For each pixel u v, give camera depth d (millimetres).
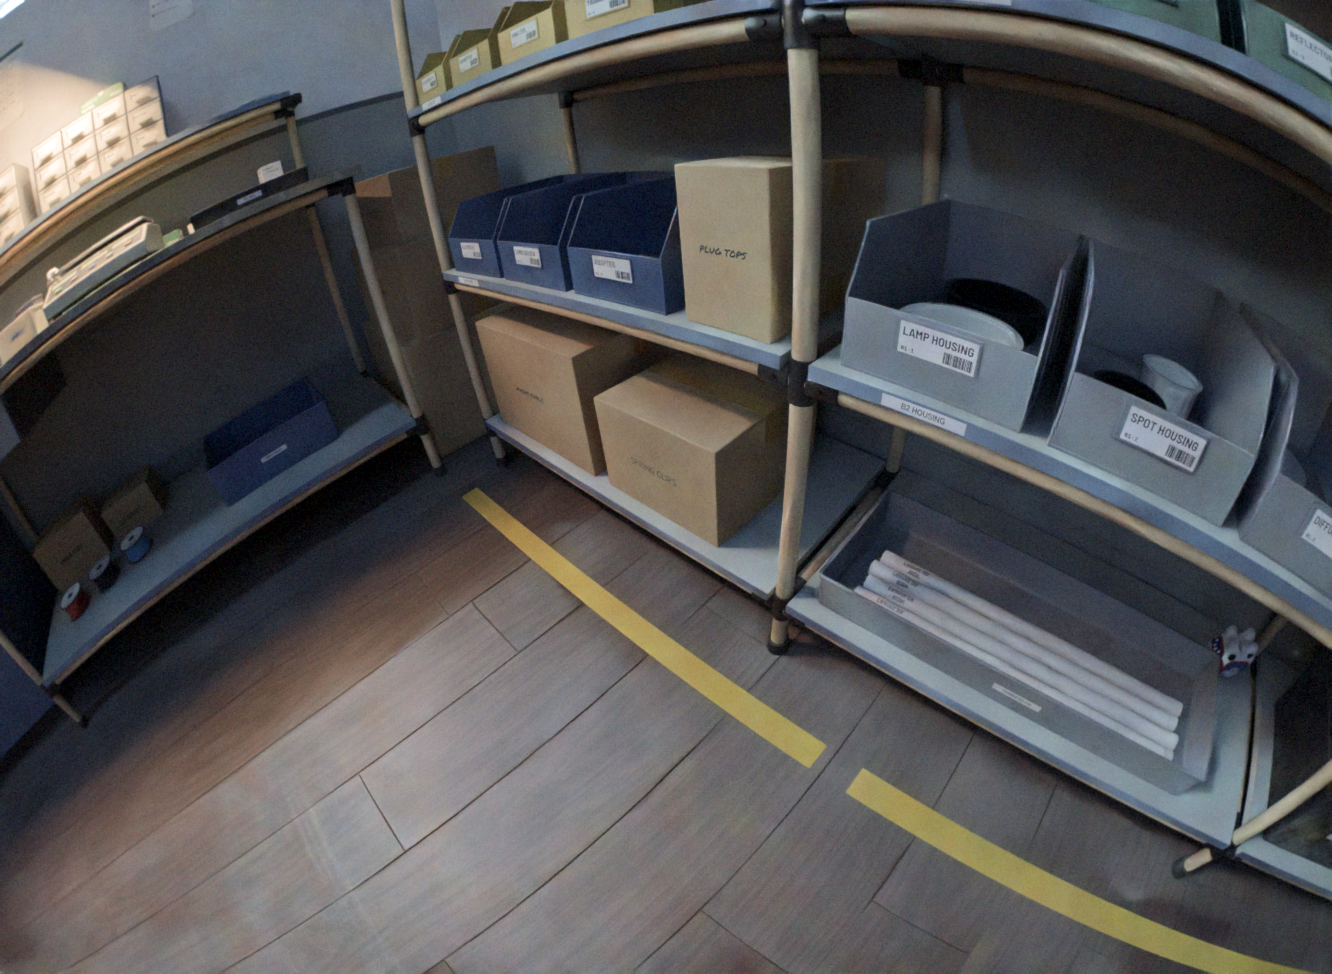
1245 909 231
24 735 547
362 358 1642
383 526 1261
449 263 1064
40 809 430
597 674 894
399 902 559
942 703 643
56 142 430
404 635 982
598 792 720
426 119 803
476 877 606
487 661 927
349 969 450
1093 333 541
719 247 555
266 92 971
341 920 516
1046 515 826
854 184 578
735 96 832
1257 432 237
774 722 790
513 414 1225
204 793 648
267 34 857
